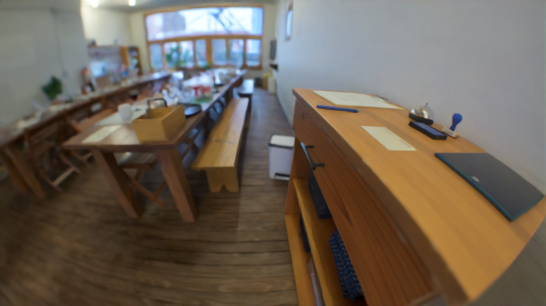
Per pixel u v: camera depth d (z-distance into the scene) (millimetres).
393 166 215
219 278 828
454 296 75
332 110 442
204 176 1621
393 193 170
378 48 713
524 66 158
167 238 1004
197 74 3252
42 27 1311
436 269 100
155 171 1621
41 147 1071
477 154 247
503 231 98
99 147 652
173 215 1179
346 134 303
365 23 781
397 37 579
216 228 1127
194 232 1077
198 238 1041
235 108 2201
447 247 102
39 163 1414
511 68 192
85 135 719
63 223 862
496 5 176
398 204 161
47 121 936
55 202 999
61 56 1928
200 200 1345
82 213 1003
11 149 647
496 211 125
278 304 728
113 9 3735
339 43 1111
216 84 1897
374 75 771
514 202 121
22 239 567
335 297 442
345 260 468
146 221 1091
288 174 1610
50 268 541
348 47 995
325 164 411
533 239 130
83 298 508
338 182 339
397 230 172
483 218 121
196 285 773
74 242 774
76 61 2335
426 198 158
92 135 720
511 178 169
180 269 838
